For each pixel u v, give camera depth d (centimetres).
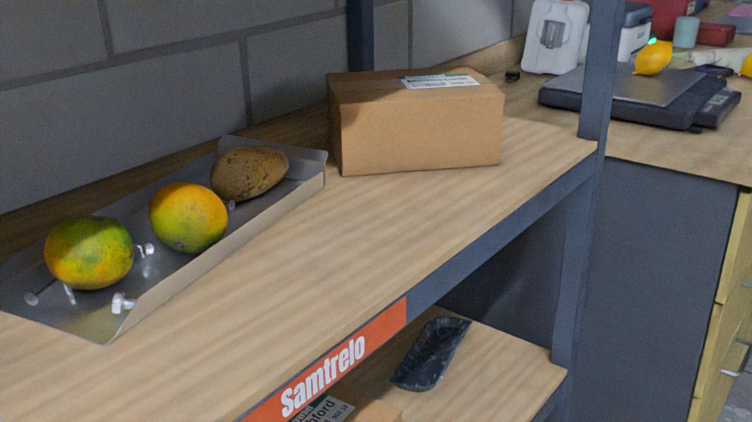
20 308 63.7
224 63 104.3
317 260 71.3
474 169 93.2
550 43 162.4
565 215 139.3
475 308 162.5
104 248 63.7
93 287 64.5
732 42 199.2
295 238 75.8
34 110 82.9
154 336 59.7
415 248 73.4
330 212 81.7
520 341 127.9
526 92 155.1
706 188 120.4
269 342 58.7
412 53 143.4
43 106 83.7
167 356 57.2
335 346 60.2
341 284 67.0
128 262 66.1
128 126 93.8
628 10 168.1
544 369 120.5
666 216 126.6
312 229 77.7
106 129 91.2
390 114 88.7
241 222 79.3
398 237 75.7
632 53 172.3
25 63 80.6
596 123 101.7
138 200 82.4
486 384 117.1
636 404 144.5
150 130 96.8
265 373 55.0
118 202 79.6
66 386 53.9
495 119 91.4
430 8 144.5
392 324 66.9
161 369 55.6
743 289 145.5
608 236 135.1
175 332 60.2
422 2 141.6
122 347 58.3
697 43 197.2
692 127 130.0
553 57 164.5
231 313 62.8
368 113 88.2
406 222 79.0
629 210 130.6
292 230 77.6
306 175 89.4
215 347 58.2
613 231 134.1
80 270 62.9
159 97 96.6
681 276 128.8
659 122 130.4
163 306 63.9
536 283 149.4
